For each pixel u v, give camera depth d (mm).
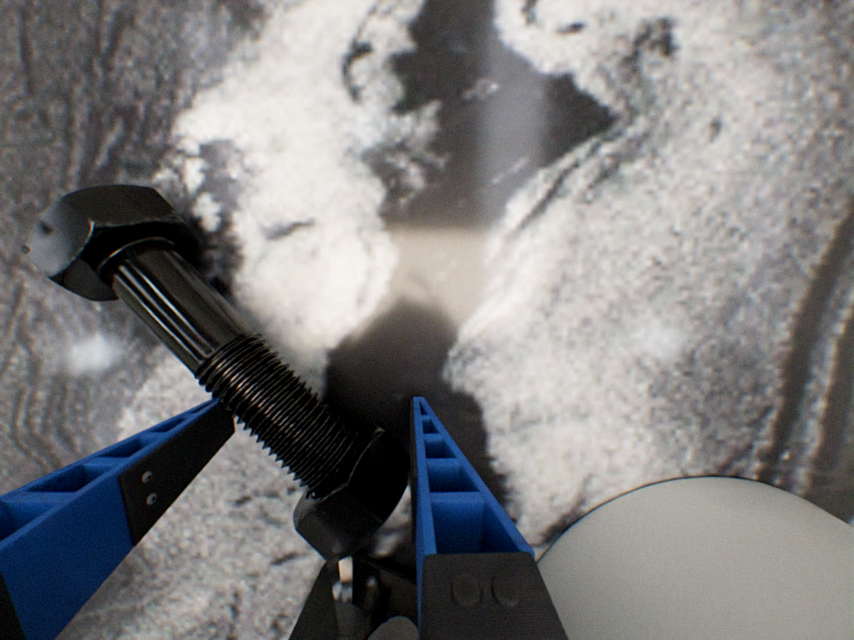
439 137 111
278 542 133
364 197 114
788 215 108
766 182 107
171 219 98
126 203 90
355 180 114
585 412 119
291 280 119
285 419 95
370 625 110
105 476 65
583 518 122
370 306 119
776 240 109
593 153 109
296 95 112
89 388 129
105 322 125
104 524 64
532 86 107
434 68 108
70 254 83
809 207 107
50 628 54
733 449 118
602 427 120
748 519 96
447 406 122
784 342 113
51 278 84
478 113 109
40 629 52
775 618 71
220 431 105
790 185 107
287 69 111
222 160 115
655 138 107
